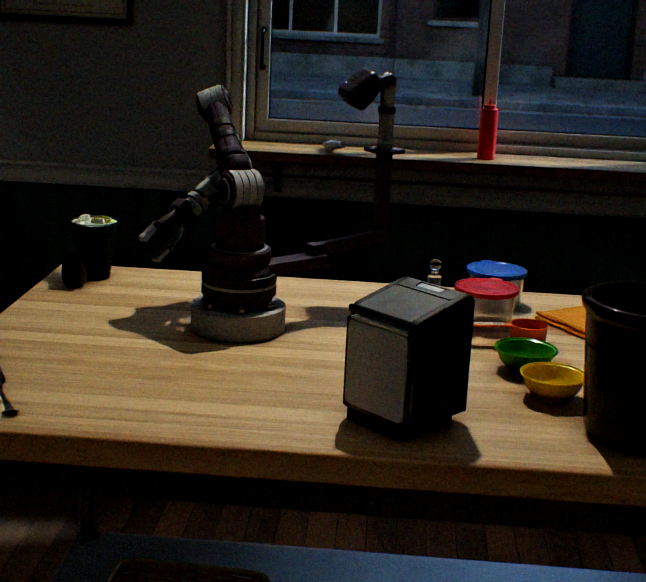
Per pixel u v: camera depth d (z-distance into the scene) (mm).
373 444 1511
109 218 2264
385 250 3691
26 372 1720
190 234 3727
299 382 1731
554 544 3041
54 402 1606
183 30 3562
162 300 2133
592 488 1457
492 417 1625
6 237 3779
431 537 3049
